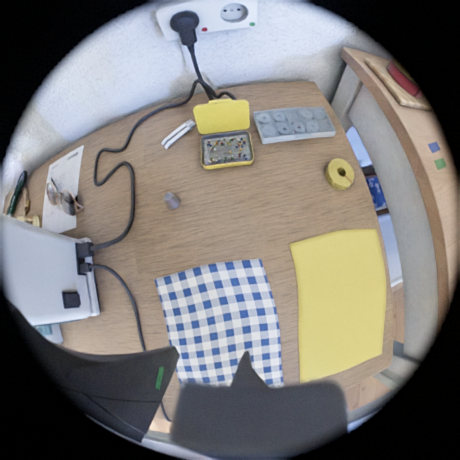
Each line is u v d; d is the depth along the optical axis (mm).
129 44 208
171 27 169
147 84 310
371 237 274
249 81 359
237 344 260
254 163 311
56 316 175
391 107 205
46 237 191
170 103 351
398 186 278
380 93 214
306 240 282
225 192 305
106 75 251
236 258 285
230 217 297
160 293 281
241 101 257
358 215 283
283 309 266
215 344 262
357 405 765
